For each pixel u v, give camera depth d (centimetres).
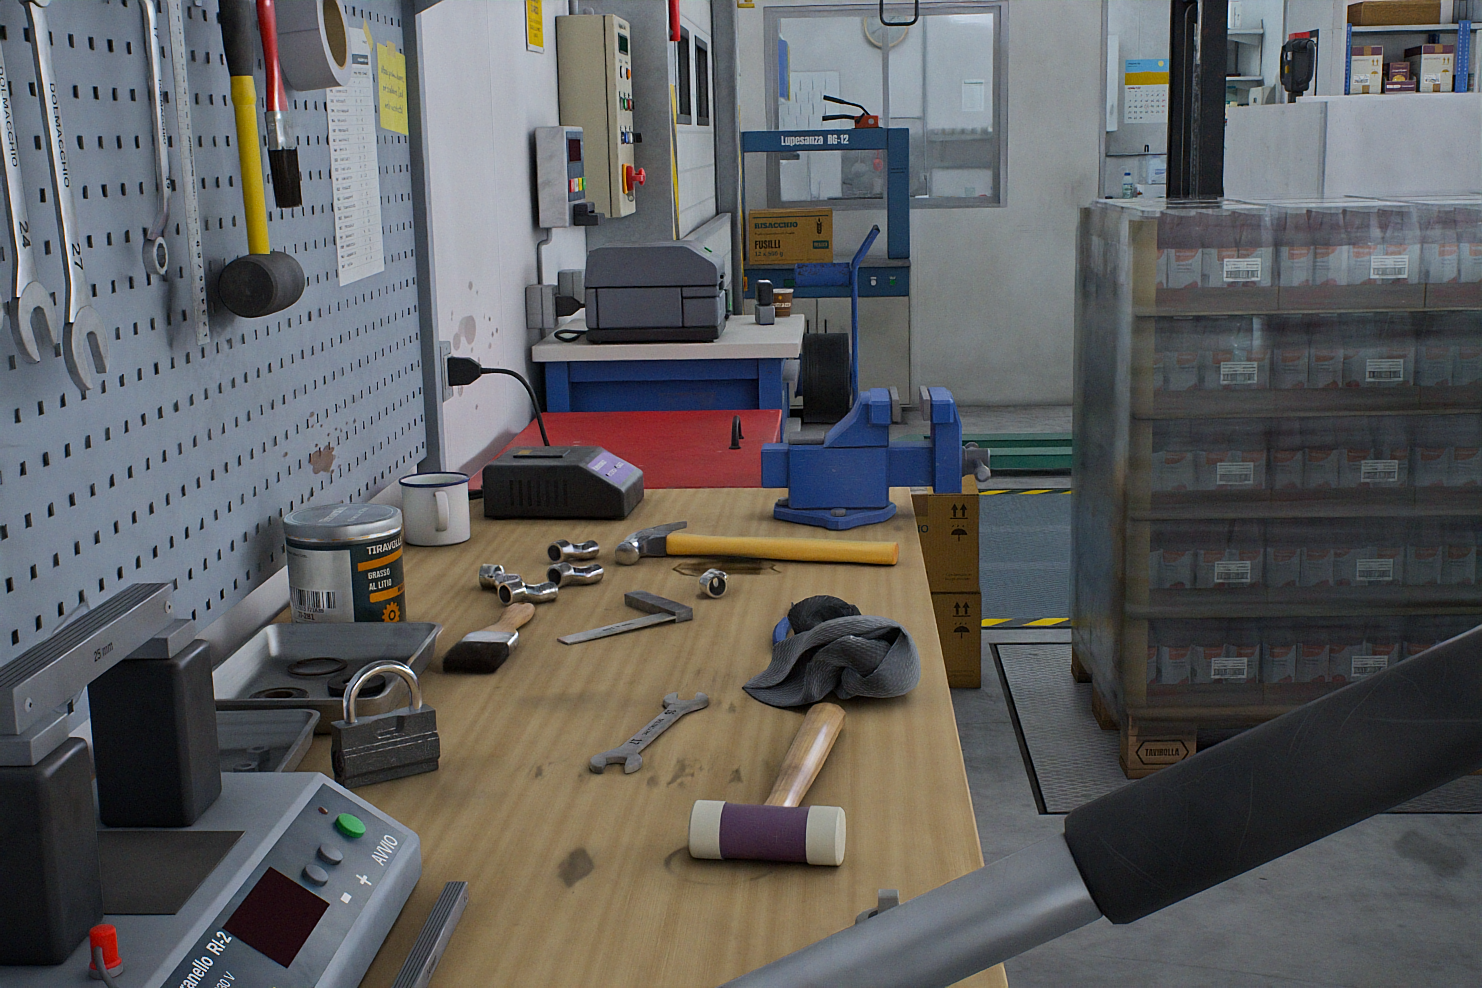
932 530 445.9
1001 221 902.2
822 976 40.9
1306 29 833.4
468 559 216.7
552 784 140.2
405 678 141.9
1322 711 39.6
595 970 108.6
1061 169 895.7
